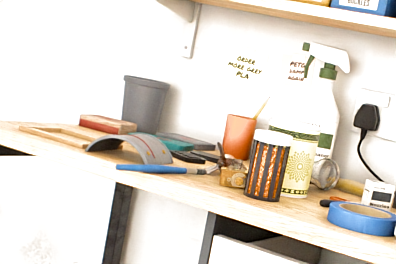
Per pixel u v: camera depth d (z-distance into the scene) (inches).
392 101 57.29
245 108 63.42
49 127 53.99
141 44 67.88
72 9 71.24
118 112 69.41
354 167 59.30
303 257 55.86
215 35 64.38
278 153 44.30
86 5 70.47
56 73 72.51
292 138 44.91
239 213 42.87
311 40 60.42
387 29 50.02
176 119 66.58
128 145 55.59
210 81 64.83
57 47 72.29
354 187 54.62
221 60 64.24
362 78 58.65
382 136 57.78
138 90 62.67
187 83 65.89
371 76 58.31
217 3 60.09
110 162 46.89
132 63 68.43
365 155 58.85
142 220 68.78
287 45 61.39
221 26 64.08
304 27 60.64
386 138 57.65
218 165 50.52
